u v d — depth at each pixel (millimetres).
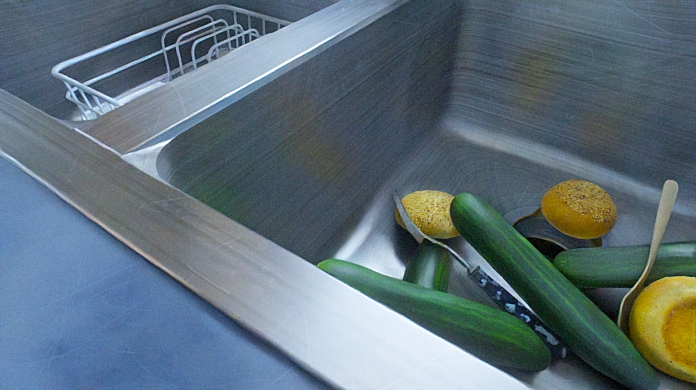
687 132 411
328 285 126
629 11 383
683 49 378
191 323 119
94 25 521
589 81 436
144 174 163
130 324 118
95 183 158
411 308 264
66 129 185
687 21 367
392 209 440
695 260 323
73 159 169
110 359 110
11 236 141
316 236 359
